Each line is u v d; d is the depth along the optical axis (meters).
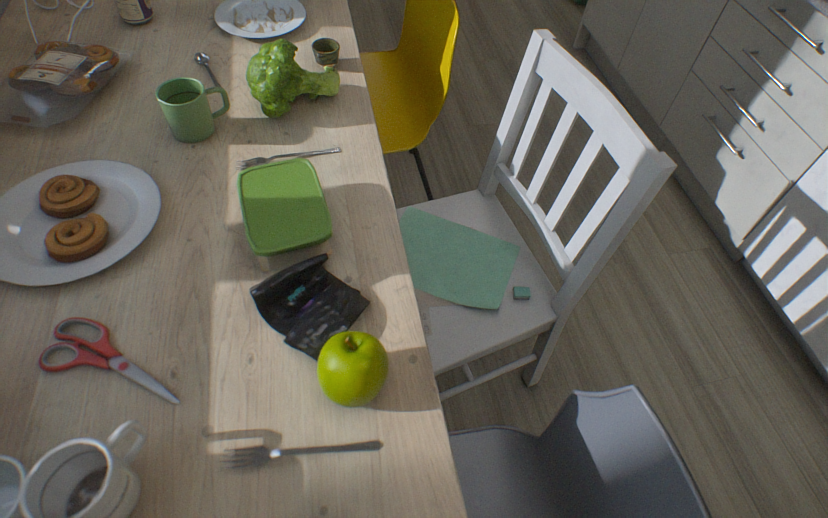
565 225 1.907
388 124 1.488
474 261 1.208
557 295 1.121
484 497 0.892
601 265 1.010
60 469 0.556
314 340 0.719
